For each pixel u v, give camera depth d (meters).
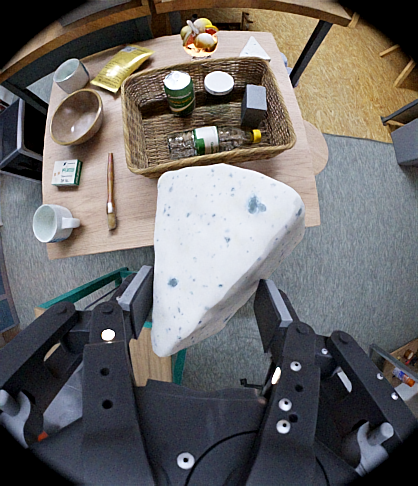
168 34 1.041
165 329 0.089
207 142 0.379
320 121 1.140
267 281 0.103
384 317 1.294
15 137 0.660
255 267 0.082
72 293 0.632
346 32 1.025
